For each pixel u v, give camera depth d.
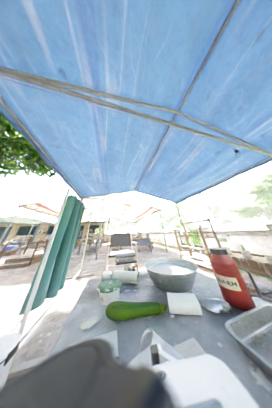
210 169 1.933
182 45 0.768
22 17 0.538
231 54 0.829
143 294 0.420
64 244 1.161
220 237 2.730
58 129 1.087
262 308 0.288
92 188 2.511
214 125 1.306
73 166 1.631
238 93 1.007
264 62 0.821
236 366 0.190
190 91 1.054
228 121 1.228
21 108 0.858
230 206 12.210
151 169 2.343
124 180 2.485
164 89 1.006
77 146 1.316
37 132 1.054
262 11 0.665
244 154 1.574
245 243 2.212
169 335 0.251
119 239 2.386
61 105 0.920
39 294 0.842
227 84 0.974
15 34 0.574
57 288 0.992
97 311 0.337
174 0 0.597
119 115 1.109
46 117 0.968
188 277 0.422
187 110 1.235
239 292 0.332
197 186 2.516
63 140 1.201
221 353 0.210
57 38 0.616
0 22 0.532
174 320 0.292
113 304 0.312
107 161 1.675
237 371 0.183
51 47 0.644
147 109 1.154
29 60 0.668
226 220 14.862
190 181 2.344
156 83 0.959
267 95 0.970
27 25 0.560
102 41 0.653
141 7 0.572
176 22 0.671
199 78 0.994
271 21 0.681
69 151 1.352
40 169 2.660
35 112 0.909
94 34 0.620
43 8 0.527
